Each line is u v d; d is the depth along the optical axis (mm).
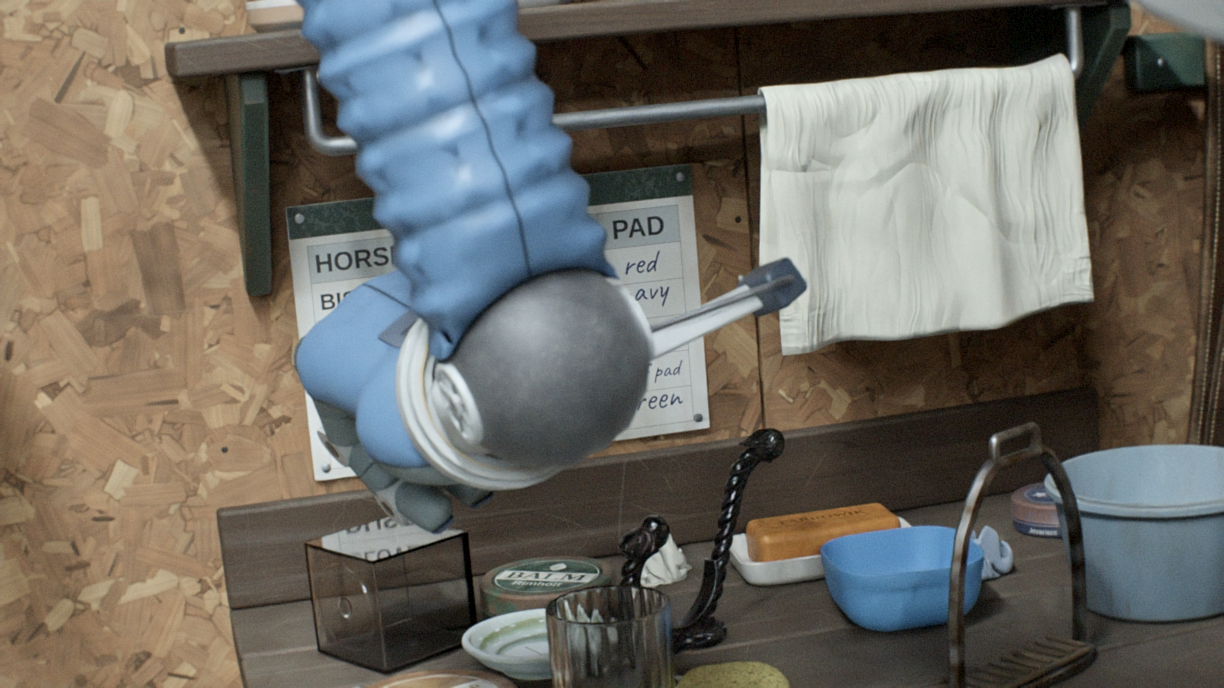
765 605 1313
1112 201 1537
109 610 1386
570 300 740
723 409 1480
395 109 715
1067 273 1343
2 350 1340
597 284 754
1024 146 1316
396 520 1036
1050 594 1276
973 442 1514
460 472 826
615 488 1446
